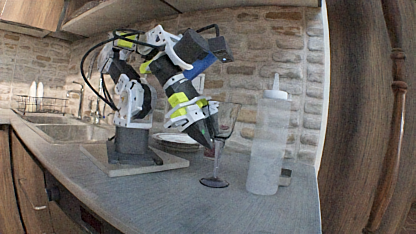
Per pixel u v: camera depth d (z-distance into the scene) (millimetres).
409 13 531
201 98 428
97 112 1065
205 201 336
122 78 500
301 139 693
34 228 618
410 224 1212
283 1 681
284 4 703
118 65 549
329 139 780
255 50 785
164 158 533
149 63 439
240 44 808
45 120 1065
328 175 772
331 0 751
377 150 659
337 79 764
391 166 369
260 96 775
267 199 359
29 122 746
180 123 372
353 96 727
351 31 716
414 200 1541
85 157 465
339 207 728
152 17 1010
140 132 498
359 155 704
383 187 377
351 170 718
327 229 743
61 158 411
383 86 648
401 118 363
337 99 765
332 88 776
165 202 312
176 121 363
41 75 1334
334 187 752
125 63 602
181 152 707
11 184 746
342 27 737
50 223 453
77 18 995
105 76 1229
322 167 788
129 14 965
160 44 418
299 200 351
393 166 365
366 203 661
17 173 708
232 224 262
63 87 1555
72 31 1186
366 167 681
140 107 481
